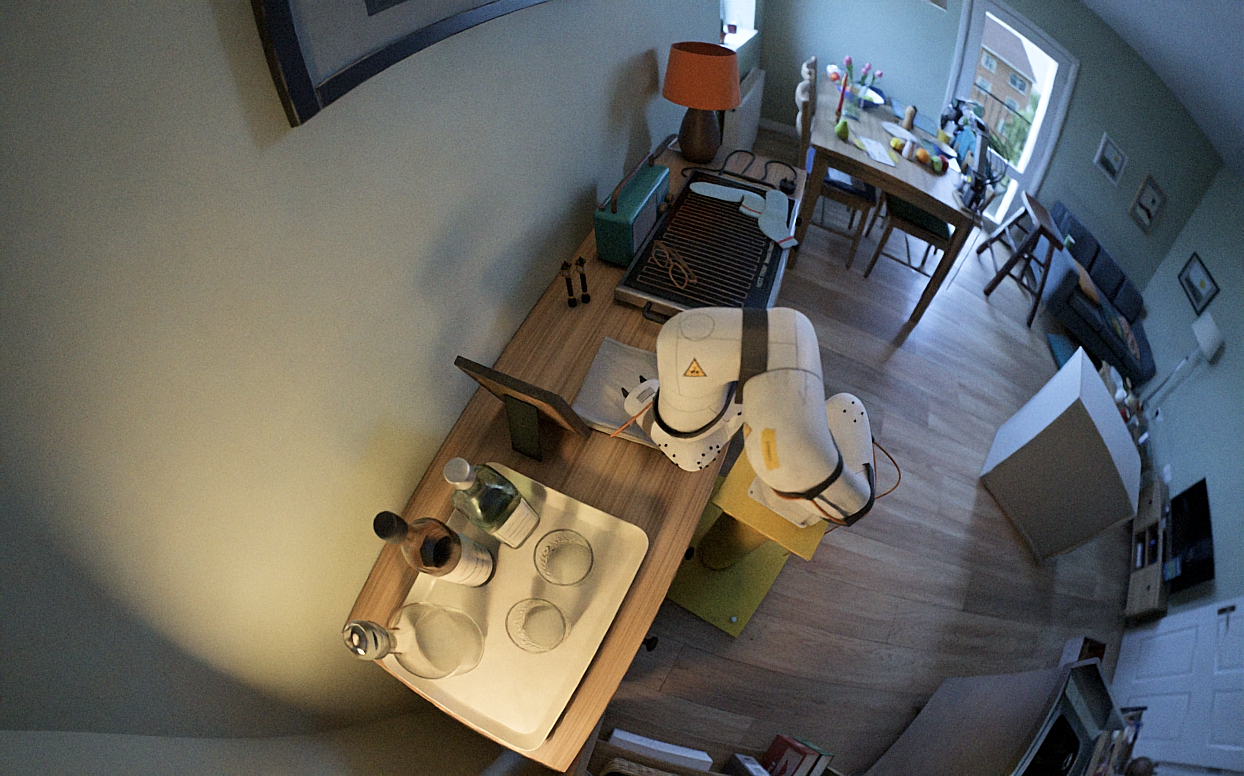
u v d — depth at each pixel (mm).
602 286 922
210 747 167
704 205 981
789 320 399
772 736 1019
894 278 2003
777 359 380
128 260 143
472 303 703
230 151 212
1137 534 717
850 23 1685
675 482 704
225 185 226
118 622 110
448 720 999
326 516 509
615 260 931
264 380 360
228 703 265
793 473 355
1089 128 766
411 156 444
